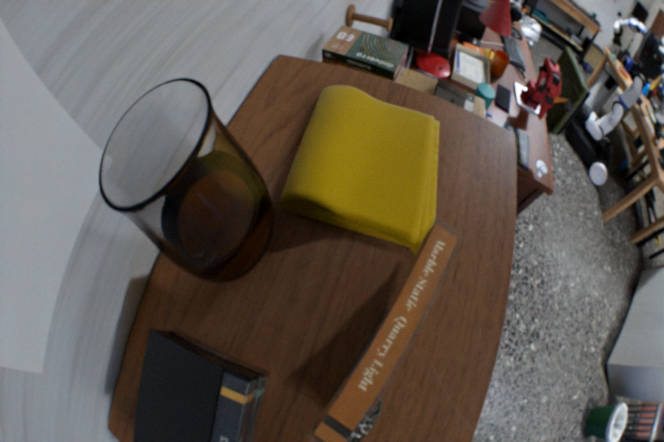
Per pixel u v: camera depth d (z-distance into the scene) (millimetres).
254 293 178
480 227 190
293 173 195
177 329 168
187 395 108
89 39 78
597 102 1761
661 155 782
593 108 1856
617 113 1143
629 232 1394
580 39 2107
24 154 60
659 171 750
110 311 148
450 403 146
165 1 116
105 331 143
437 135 219
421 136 215
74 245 108
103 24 82
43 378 76
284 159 216
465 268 179
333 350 163
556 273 1346
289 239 191
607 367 986
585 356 1109
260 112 237
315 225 194
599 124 1403
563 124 955
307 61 262
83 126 97
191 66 167
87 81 89
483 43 1041
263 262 186
